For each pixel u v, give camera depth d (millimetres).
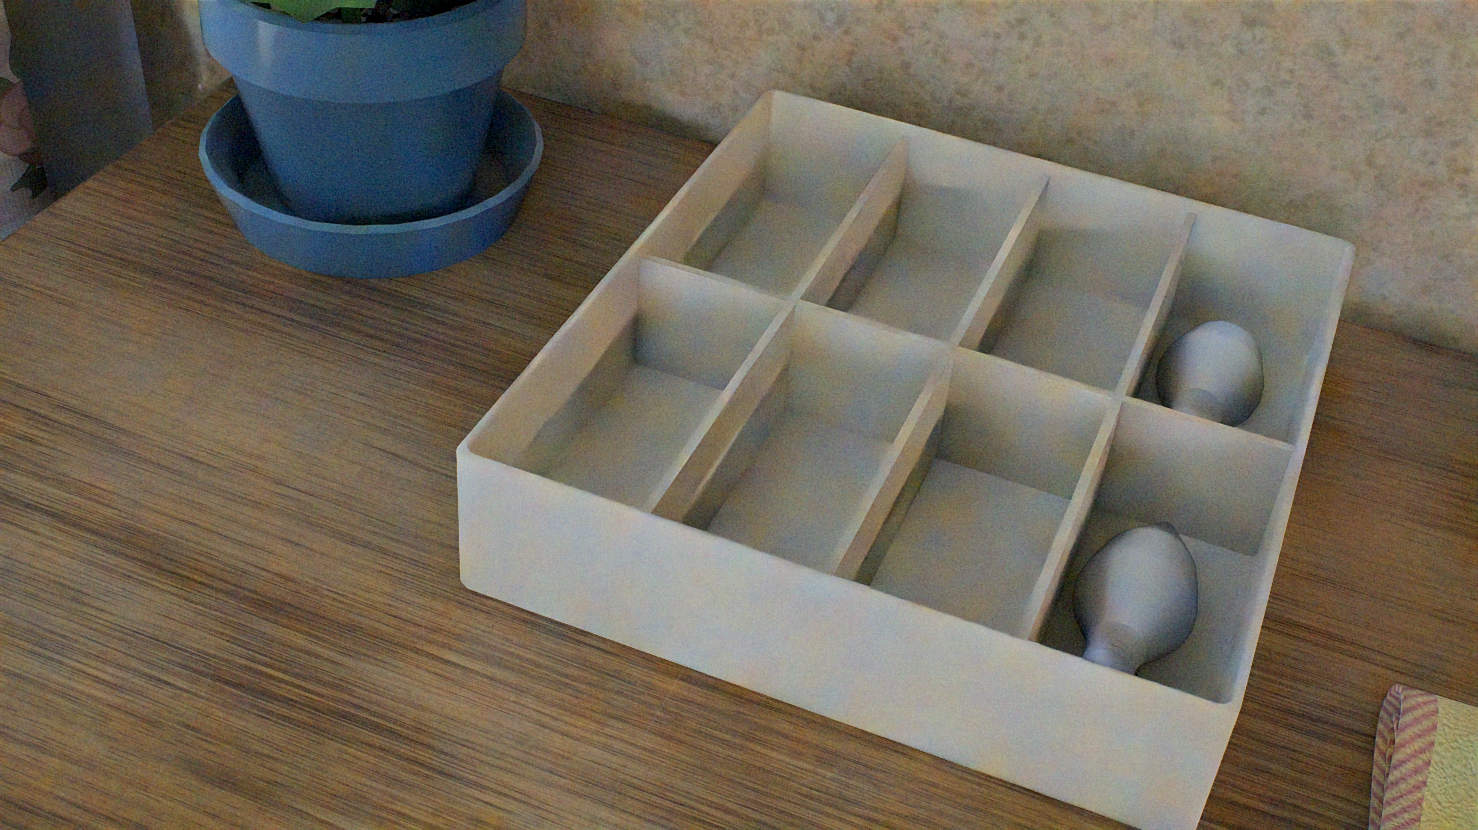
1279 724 489
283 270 620
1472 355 634
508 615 500
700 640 480
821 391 564
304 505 528
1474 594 536
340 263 613
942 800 460
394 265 616
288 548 514
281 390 569
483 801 449
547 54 743
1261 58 627
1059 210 625
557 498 470
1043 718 447
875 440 566
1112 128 664
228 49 579
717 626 474
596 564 479
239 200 608
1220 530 535
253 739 459
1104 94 658
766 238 651
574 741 466
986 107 679
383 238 602
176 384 568
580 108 724
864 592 447
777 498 541
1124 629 468
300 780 450
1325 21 612
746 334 563
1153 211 612
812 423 570
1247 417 571
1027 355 607
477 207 614
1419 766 457
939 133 628
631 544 469
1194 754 434
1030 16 652
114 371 570
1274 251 603
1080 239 629
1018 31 657
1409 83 612
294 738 460
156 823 436
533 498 473
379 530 523
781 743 471
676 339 575
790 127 649
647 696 480
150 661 477
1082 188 617
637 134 710
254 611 494
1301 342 618
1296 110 633
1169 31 635
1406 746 459
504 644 491
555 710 474
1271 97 634
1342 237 654
